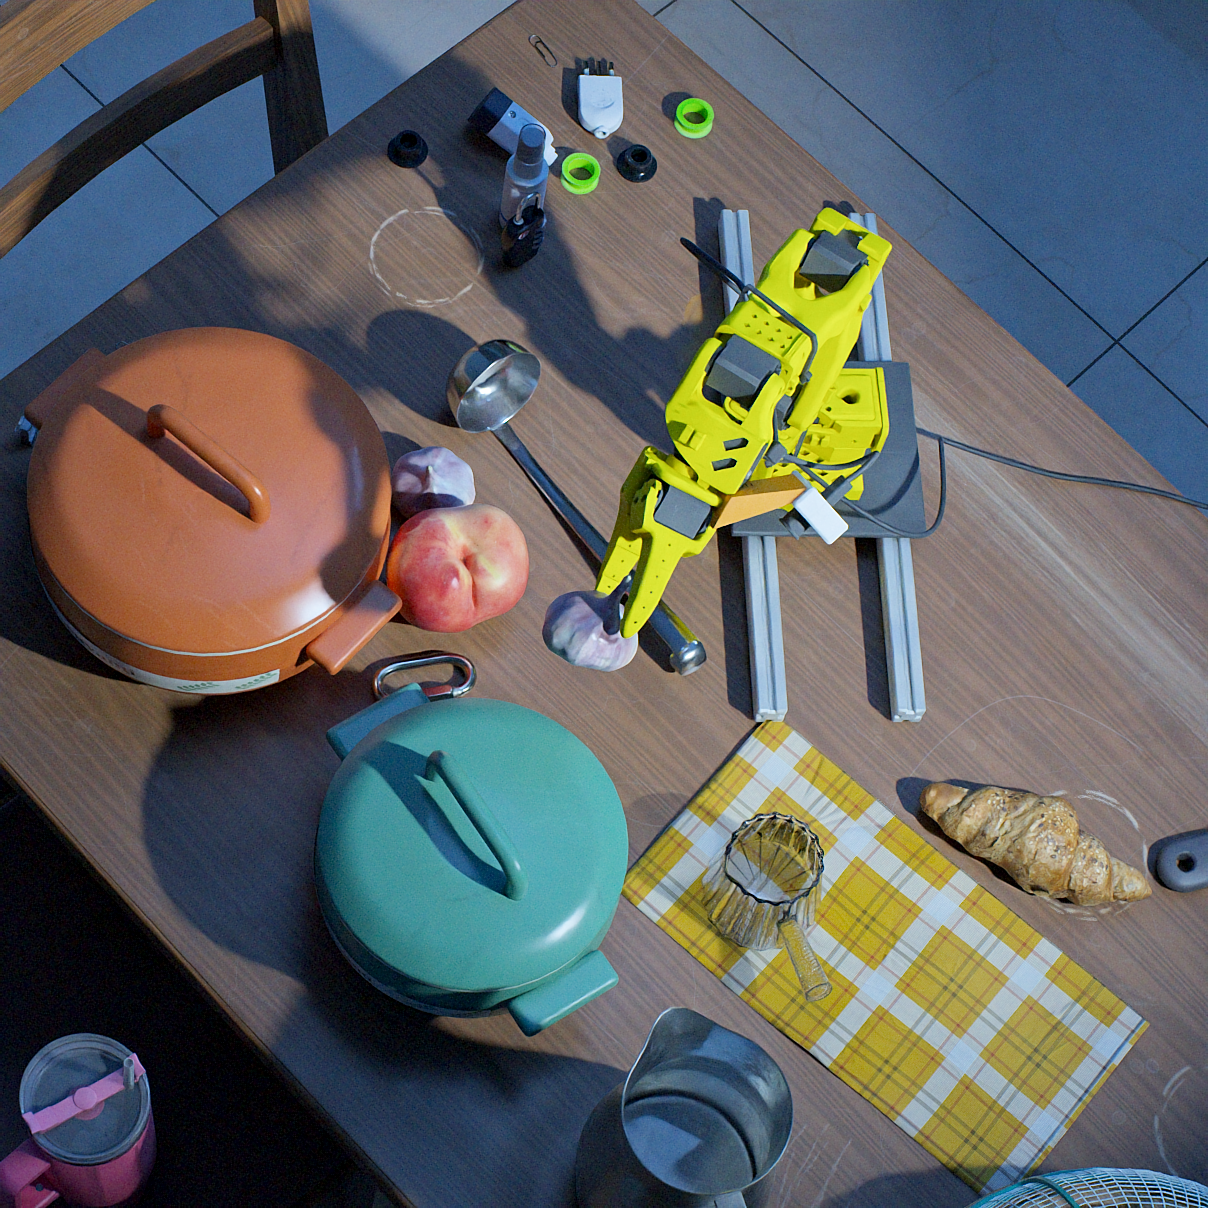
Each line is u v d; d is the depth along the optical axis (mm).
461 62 2140
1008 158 3014
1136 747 1916
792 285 1736
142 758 1903
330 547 1834
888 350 2015
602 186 2096
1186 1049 1826
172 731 1912
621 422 2014
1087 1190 1710
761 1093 1662
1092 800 1899
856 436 1916
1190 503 1992
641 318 2049
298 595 1823
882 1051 1823
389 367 2029
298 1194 2072
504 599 1893
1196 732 1921
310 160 2101
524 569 1902
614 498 1989
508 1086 1813
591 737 1914
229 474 1811
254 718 1917
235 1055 2108
